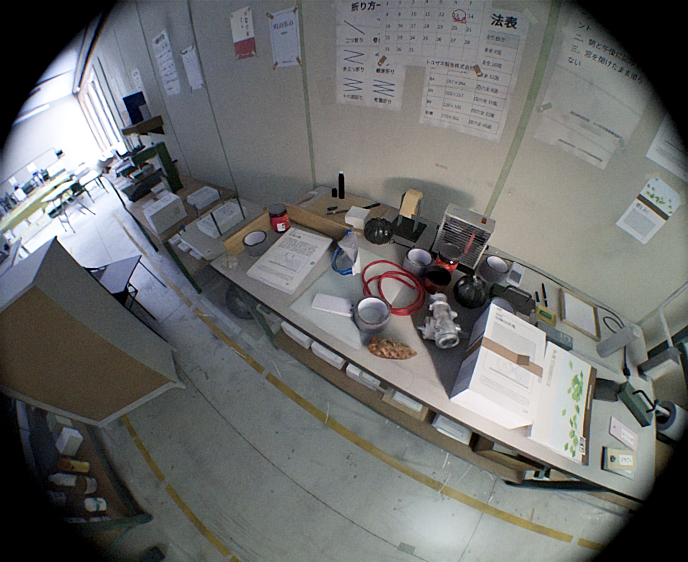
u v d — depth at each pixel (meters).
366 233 0.846
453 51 0.484
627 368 0.476
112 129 3.140
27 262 0.484
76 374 0.722
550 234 0.694
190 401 1.245
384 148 0.878
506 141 0.596
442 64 0.532
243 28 0.706
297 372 1.403
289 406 1.265
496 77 0.475
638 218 0.430
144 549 0.611
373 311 0.690
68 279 0.614
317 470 1.037
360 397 1.156
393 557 0.728
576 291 0.722
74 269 0.671
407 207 0.817
